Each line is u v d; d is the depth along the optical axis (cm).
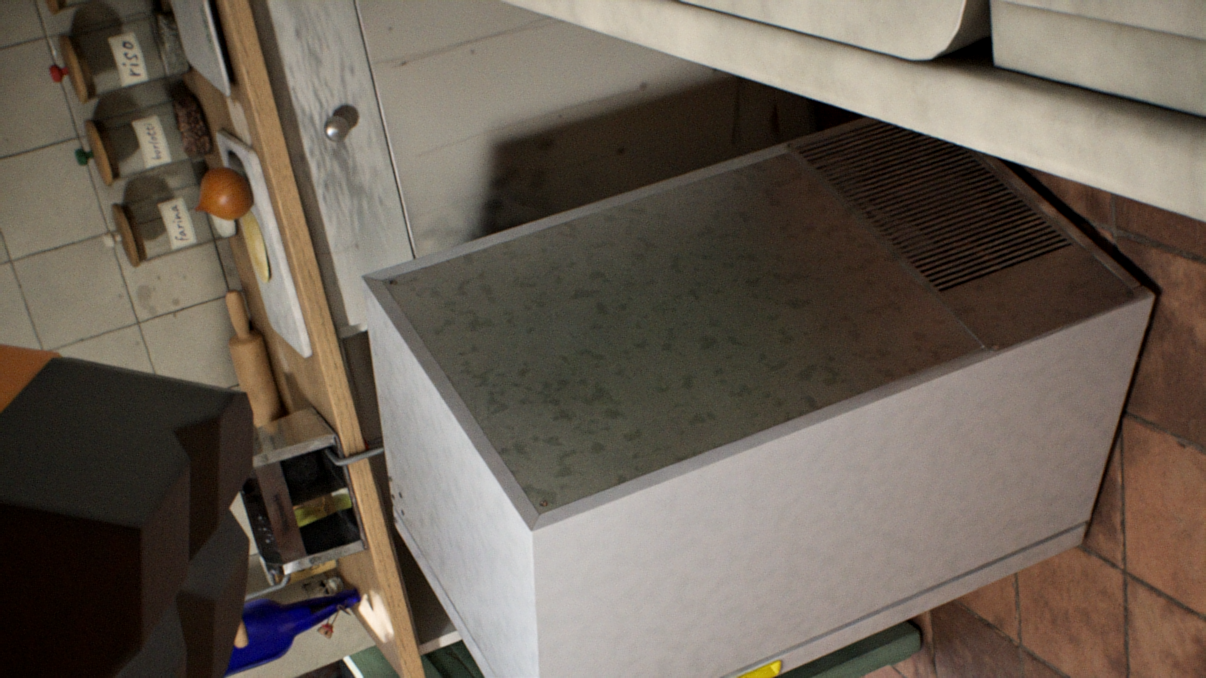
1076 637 253.1
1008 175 223.8
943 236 215.1
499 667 214.3
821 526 206.0
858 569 216.5
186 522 8.1
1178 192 68.8
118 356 269.1
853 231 216.0
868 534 212.2
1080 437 221.2
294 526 246.8
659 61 247.0
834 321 204.0
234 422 8.7
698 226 216.5
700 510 192.1
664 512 189.2
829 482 200.7
